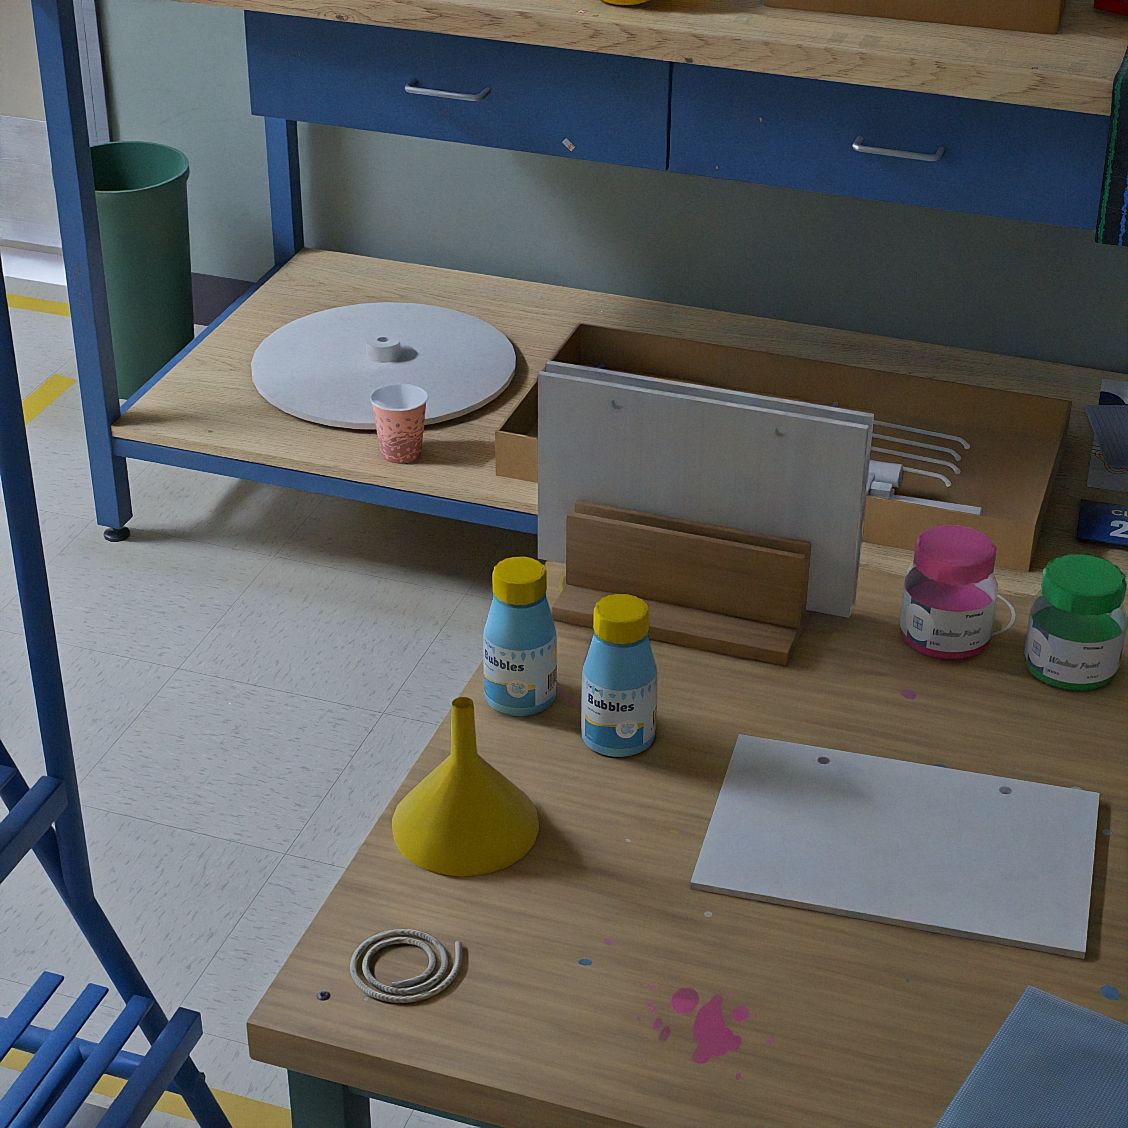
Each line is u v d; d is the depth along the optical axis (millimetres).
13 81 3871
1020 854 1287
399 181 3543
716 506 1477
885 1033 1167
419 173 3522
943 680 1447
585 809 1328
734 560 1464
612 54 2539
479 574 3137
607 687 1345
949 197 2493
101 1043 1992
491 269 3571
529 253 3532
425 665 2942
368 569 3146
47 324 3820
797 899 1252
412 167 3521
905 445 3056
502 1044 1158
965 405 3088
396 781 2726
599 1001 1187
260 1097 2270
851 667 1459
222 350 3299
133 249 3428
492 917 1244
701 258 3434
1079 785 1352
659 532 1472
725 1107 1121
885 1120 1114
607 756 1373
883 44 2418
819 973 1207
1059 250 3229
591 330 3228
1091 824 1311
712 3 2537
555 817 1321
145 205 3395
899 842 1296
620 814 1324
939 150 2454
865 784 1343
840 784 1343
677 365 3211
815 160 2524
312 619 3034
